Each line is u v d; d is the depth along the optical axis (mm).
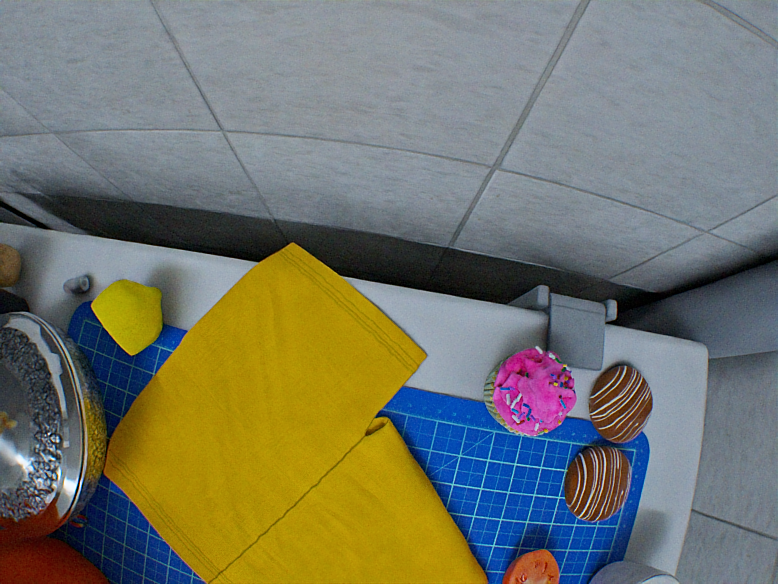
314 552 264
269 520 270
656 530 265
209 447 282
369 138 292
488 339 308
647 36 136
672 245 338
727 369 376
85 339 303
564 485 276
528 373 247
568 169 272
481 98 222
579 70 175
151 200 497
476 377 301
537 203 337
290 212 475
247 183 408
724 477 331
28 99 251
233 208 489
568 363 296
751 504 275
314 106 261
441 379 301
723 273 360
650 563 257
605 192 287
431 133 271
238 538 265
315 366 298
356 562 261
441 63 199
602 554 261
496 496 277
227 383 294
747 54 115
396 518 266
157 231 652
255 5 170
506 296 677
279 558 262
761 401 305
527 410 233
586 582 255
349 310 311
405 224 451
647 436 287
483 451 285
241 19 181
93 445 225
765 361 311
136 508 269
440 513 260
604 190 285
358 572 259
